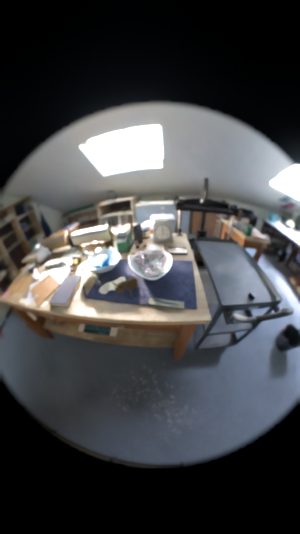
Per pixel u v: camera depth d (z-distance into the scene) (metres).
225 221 1.405
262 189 1.787
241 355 1.029
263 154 0.795
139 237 0.893
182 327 0.576
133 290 0.536
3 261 1.177
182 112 0.497
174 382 0.938
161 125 0.748
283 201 1.830
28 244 1.768
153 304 0.513
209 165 1.547
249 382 0.800
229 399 0.731
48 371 0.899
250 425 0.455
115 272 0.693
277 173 1.044
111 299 0.552
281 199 1.793
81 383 0.886
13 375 0.665
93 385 0.891
